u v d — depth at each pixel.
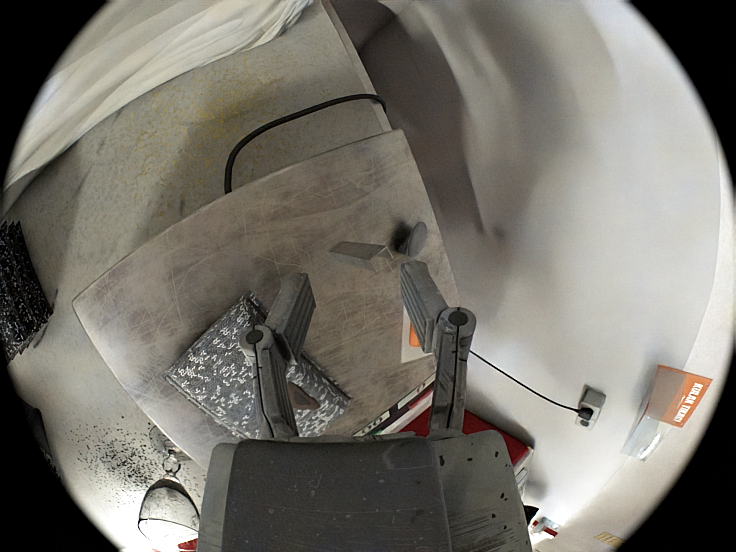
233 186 0.246
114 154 0.170
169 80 0.176
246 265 0.167
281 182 0.171
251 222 0.165
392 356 0.235
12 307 0.071
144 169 0.193
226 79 0.217
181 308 0.148
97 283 0.113
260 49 0.225
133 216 0.195
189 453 0.152
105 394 0.182
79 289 0.165
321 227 0.189
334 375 0.209
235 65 0.217
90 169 0.156
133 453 0.195
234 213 0.159
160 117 0.190
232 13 0.130
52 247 0.138
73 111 0.093
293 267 0.183
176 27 0.109
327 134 0.286
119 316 0.124
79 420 0.152
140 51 0.105
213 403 0.144
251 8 0.136
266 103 0.245
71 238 0.154
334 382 0.197
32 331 0.095
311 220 0.185
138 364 0.132
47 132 0.078
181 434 0.149
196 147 0.218
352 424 0.225
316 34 0.252
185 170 0.217
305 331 0.128
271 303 0.179
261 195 0.166
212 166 0.231
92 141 0.149
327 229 0.192
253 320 0.158
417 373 0.254
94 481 0.144
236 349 0.150
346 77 0.283
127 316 0.127
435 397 0.076
